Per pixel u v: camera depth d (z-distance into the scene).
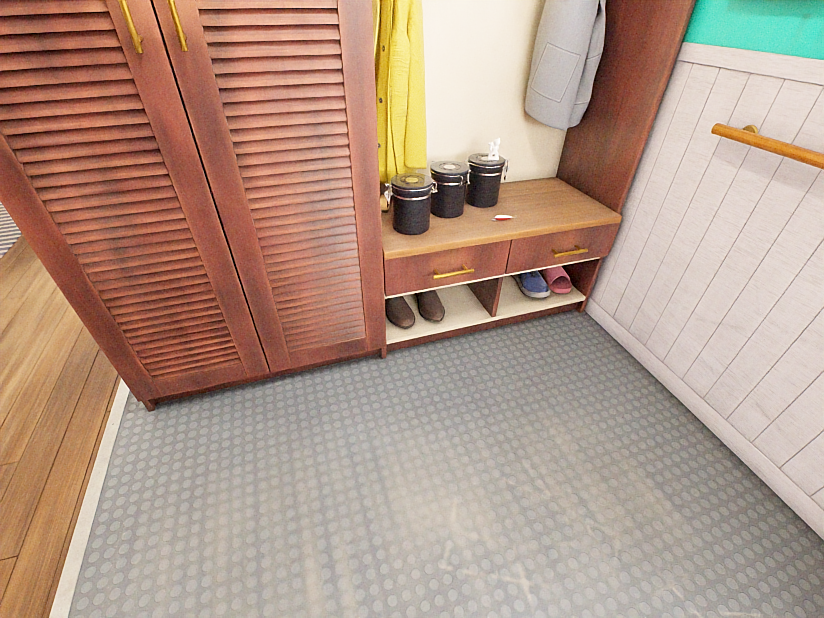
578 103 1.339
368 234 1.066
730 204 1.017
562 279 1.646
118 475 1.053
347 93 0.836
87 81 0.692
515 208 1.356
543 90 1.256
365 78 0.829
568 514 0.994
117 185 0.804
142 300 0.973
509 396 1.293
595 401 1.280
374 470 1.083
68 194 0.781
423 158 1.239
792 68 0.824
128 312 0.988
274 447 1.133
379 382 1.333
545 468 1.093
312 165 0.910
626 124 1.235
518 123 1.416
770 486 1.044
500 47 1.234
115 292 0.940
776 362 0.984
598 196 1.413
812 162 0.788
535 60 1.231
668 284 1.249
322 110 0.852
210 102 0.765
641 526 0.970
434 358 1.425
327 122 0.870
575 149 1.476
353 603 0.838
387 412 1.236
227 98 0.773
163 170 0.813
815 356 0.896
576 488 1.048
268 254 1.009
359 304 1.212
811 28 0.781
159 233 0.895
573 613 0.827
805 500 0.964
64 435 1.148
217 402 1.255
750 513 0.993
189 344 1.100
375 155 0.939
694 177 1.096
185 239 0.924
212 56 0.723
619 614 0.825
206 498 1.011
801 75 0.811
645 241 1.301
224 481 1.049
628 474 1.080
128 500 1.001
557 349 1.470
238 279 1.022
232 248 0.965
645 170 1.246
